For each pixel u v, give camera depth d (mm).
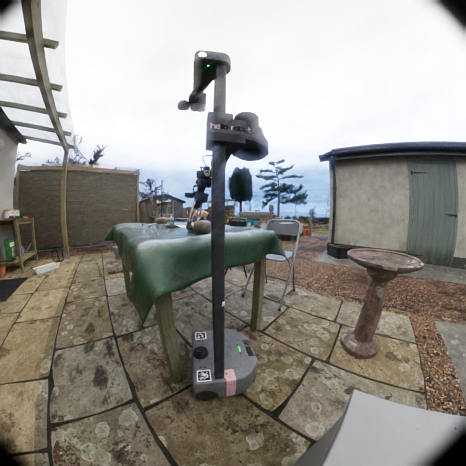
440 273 1300
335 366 609
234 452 264
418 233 1906
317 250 3500
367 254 815
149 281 369
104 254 2862
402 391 297
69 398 316
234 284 1815
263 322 1098
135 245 470
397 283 1387
